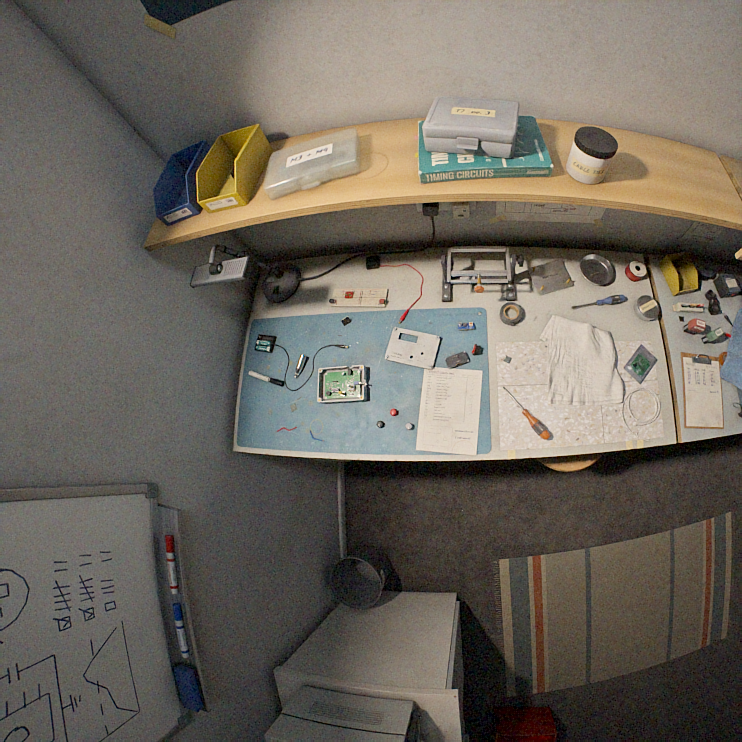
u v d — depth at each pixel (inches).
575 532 58.91
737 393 31.83
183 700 11.48
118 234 13.85
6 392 6.55
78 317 11.33
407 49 13.88
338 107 17.28
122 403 15.19
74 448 10.62
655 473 62.41
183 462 21.23
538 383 31.28
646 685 48.19
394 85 16.35
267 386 30.01
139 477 15.93
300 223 29.16
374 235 32.97
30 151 6.05
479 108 15.60
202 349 24.97
